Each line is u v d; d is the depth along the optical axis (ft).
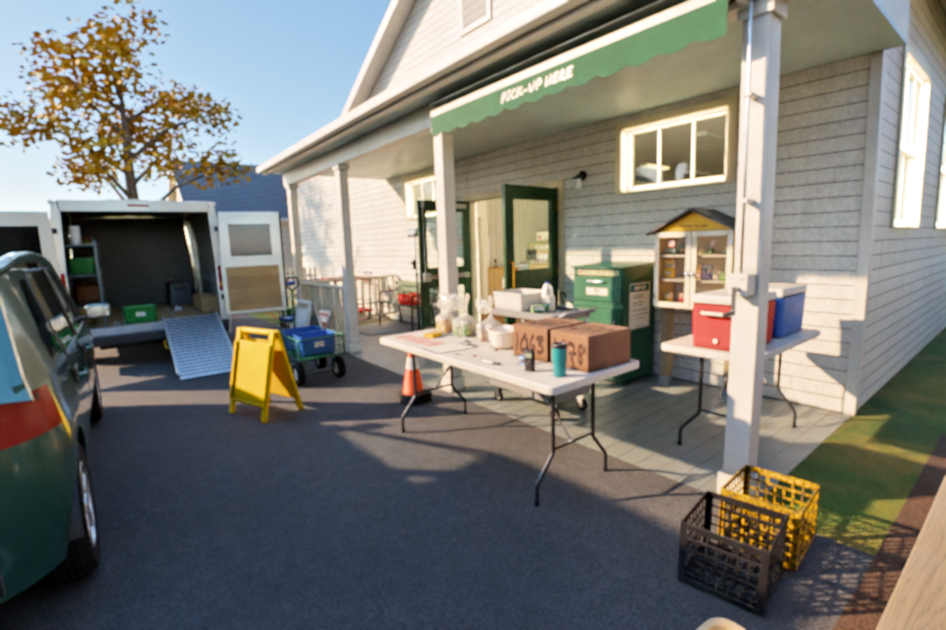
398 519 8.188
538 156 19.683
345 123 16.163
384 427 12.460
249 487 9.434
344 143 19.216
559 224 19.164
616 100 14.469
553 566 6.850
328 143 18.664
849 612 5.704
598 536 7.520
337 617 5.991
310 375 17.883
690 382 15.464
